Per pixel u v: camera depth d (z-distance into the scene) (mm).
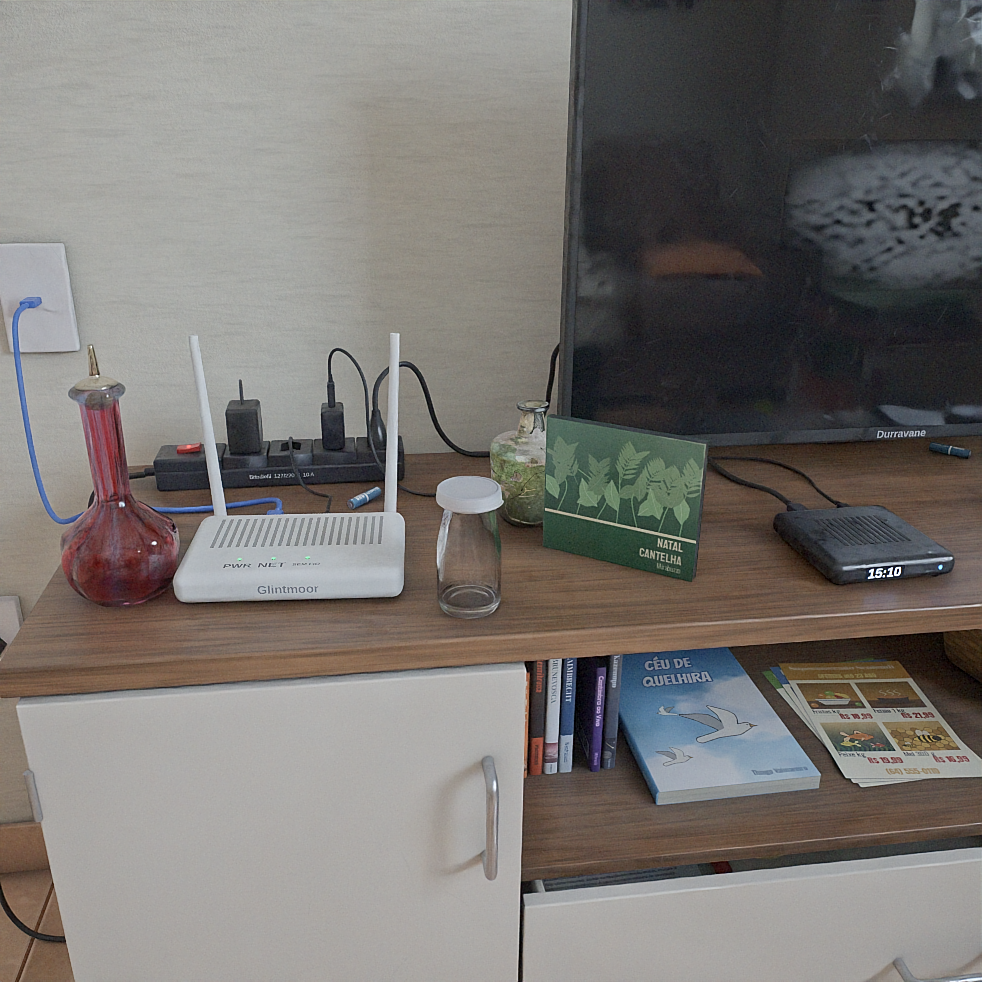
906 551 802
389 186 1021
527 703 914
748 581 801
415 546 861
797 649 1174
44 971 1134
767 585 795
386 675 716
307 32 955
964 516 930
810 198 874
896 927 890
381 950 812
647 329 900
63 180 975
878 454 1094
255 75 963
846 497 974
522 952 842
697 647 745
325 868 770
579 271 870
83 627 725
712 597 775
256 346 1066
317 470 990
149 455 1096
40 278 996
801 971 895
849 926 881
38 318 1011
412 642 709
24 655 688
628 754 983
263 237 1023
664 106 825
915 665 1142
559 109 1015
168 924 770
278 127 984
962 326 944
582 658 968
